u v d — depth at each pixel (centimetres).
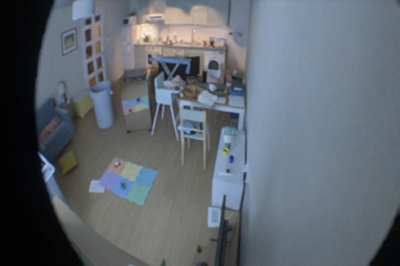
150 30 556.6
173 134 335.1
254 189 109.7
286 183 48.8
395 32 10.8
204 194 235.1
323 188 26.7
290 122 52.9
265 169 83.5
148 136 319.8
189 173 263.1
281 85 68.8
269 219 60.7
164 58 392.6
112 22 448.2
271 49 97.2
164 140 317.5
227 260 123.5
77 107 315.8
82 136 278.0
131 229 168.3
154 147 298.3
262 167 92.2
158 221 188.5
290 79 56.6
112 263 28.3
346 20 22.4
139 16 509.9
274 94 81.1
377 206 11.9
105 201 186.8
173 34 535.2
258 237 73.5
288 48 60.9
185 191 234.8
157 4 522.9
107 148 271.5
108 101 308.8
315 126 34.3
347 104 22.5
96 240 31.4
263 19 142.9
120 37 510.7
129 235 160.7
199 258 122.5
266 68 111.7
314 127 34.8
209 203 223.8
